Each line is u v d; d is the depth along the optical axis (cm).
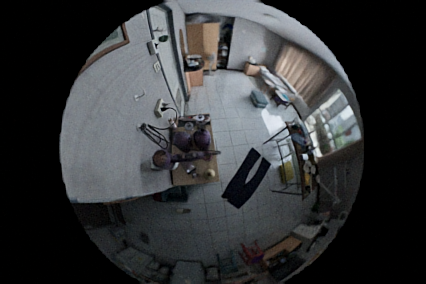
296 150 75.1
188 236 95.8
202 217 111.3
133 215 94.9
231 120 169.2
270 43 113.0
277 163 143.4
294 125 80.5
